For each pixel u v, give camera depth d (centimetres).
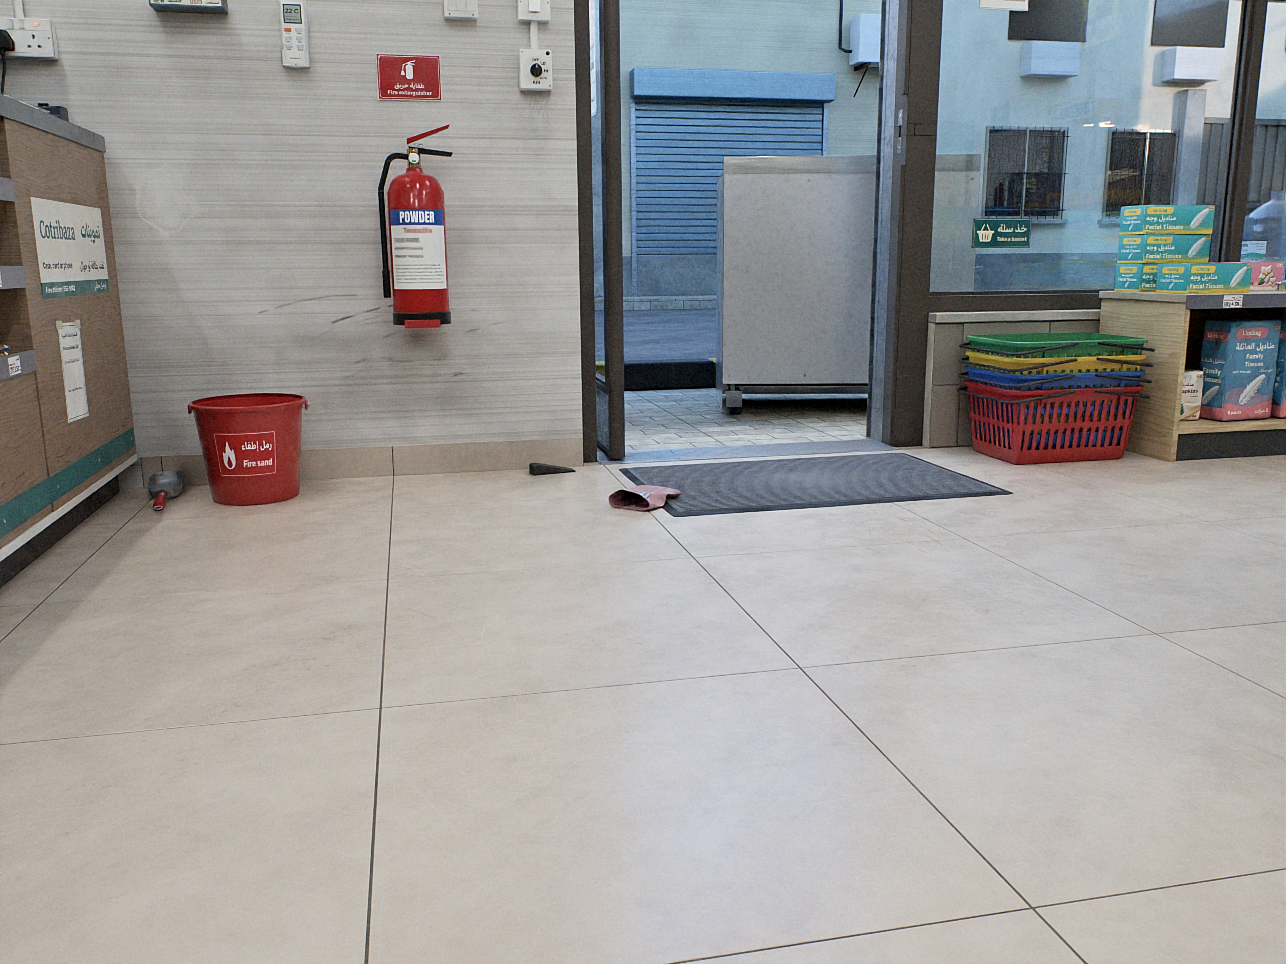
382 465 293.5
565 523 240.1
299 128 272.2
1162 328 305.2
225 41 264.5
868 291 384.4
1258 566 202.9
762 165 376.4
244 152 270.5
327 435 289.2
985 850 106.7
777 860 105.2
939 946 91.9
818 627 171.4
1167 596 185.5
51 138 223.0
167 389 277.9
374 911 97.5
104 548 222.2
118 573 204.2
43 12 254.7
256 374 282.0
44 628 173.8
